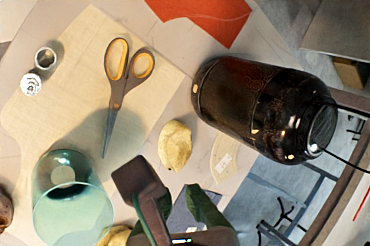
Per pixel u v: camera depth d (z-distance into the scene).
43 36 0.328
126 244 0.179
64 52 0.352
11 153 0.349
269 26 0.552
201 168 0.574
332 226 0.495
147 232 0.135
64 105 0.377
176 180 0.546
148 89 0.447
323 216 0.532
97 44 0.375
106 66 0.381
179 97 0.487
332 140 2.532
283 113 0.309
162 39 0.431
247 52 0.541
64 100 0.374
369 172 0.295
